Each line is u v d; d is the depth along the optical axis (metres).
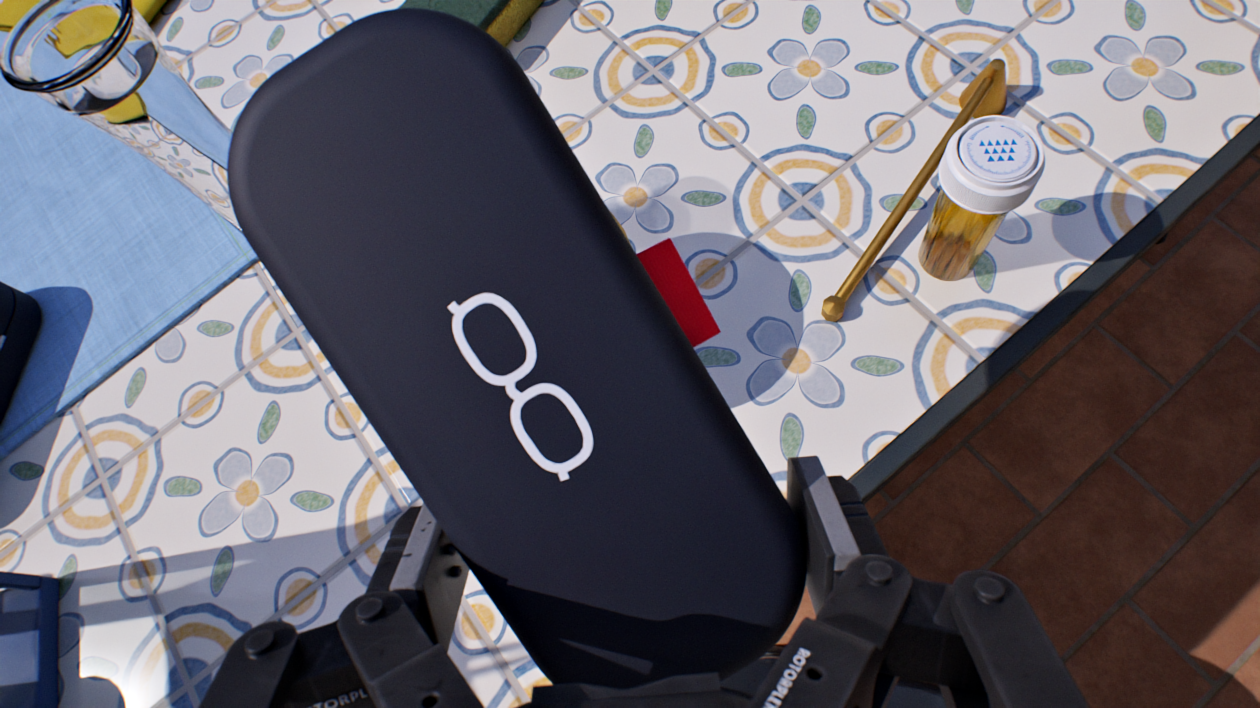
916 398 0.353
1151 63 0.406
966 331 0.362
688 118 0.438
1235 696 0.887
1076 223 0.375
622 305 0.143
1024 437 1.049
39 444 0.418
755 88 0.440
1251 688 0.887
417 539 0.151
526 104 0.139
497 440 0.145
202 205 0.466
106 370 0.427
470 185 0.139
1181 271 1.108
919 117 0.415
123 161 0.494
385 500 0.373
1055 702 0.105
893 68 0.431
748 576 0.150
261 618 0.358
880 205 0.396
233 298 0.438
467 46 0.136
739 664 0.153
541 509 0.147
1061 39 0.421
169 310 0.437
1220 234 1.122
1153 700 0.900
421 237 0.139
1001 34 0.429
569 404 0.144
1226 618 0.922
